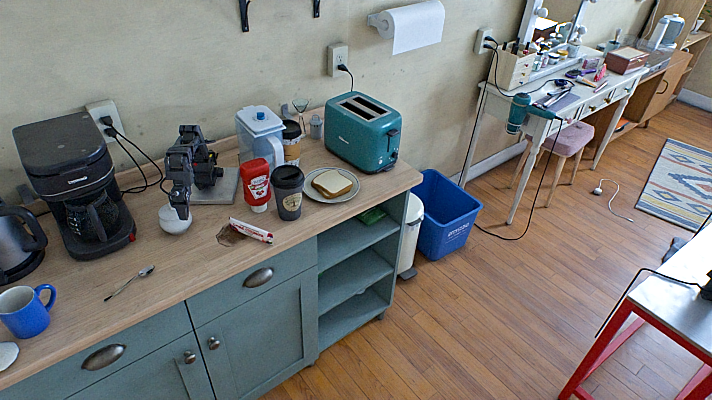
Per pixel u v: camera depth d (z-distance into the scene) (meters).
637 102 3.290
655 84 3.154
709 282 1.406
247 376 1.587
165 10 1.280
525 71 2.361
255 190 1.310
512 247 2.537
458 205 2.498
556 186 3.001
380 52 1.894
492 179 3.029
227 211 1.366
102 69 1.259
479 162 2.982
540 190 2.959
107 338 1.084
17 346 0.993
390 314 2.149
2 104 1.155
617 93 2.633
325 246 1.629
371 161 1.498
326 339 1.894
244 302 1.343
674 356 2.043
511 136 3.088
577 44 2.608
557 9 2.440
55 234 1.260
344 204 1.416
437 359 1.977
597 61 2.646
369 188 1.485
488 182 3.001
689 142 3.526
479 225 2.667
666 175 3.146
